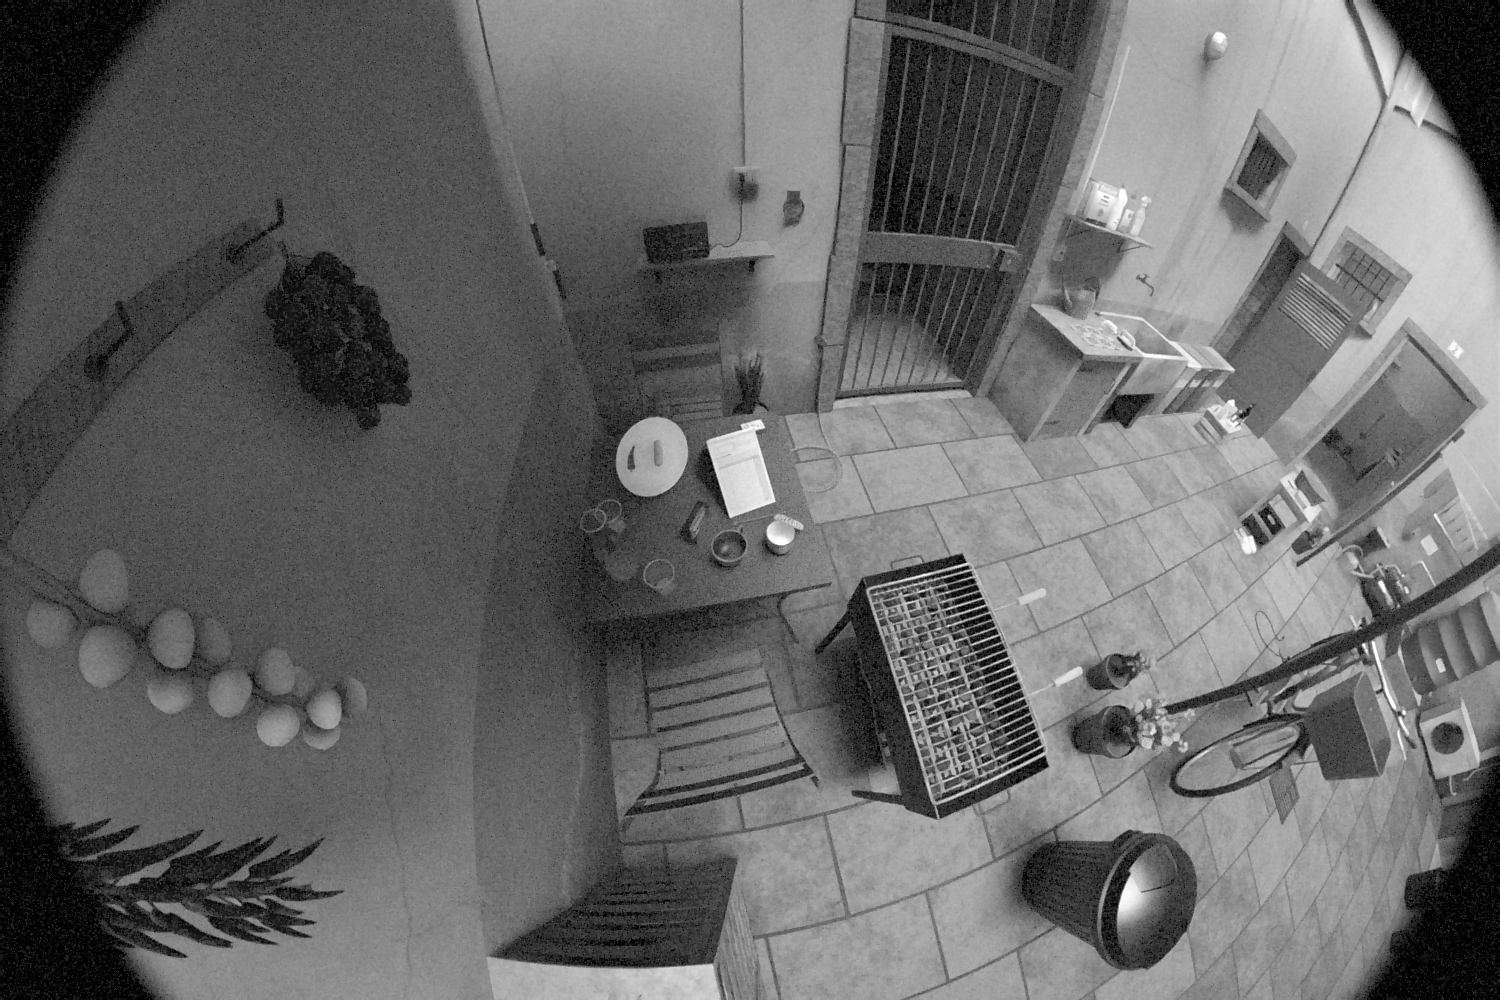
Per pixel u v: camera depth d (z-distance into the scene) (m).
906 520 2.019
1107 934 0.494
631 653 1.614
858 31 0.860
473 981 0.302
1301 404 2.049
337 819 0.264
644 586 1.034
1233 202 1.277
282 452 0.320
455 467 0.773
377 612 0.472
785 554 1.093
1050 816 1.117
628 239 1.445
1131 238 1.460
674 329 1.858
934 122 2.169
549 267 1.447
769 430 1.382
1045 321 1.922
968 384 2.644
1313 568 1.598
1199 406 2.702
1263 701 0.950
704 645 1.644
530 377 1.252
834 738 1.406
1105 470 2.244
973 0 1.237
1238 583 1.639
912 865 1.083
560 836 0.800
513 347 1.122
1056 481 2.181
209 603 0.189
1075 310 1.925
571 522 1.509
